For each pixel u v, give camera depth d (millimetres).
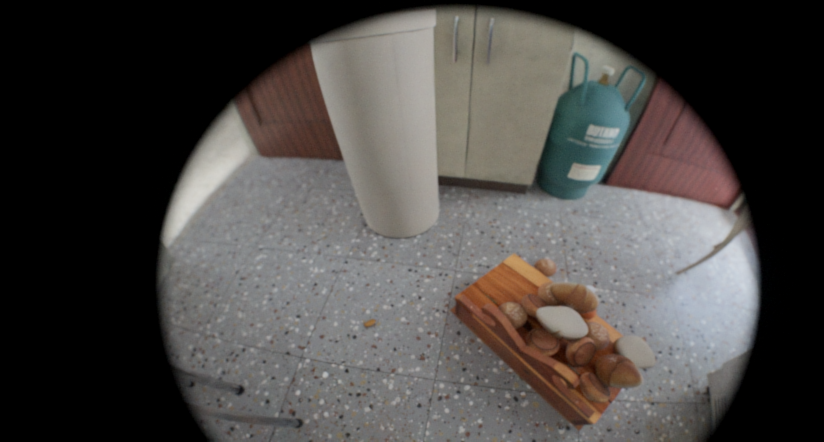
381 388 697
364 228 1023
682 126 902
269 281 873
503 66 682
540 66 666
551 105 763
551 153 1008
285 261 923
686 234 1081
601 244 1018
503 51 645
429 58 553
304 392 679
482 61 677
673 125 916
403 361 740
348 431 632
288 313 809
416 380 713
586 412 552
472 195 1154
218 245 960
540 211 1111
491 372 731
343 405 667
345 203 1103
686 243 1048
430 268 925
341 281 883
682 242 1050
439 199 1132
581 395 586
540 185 1194
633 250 1008
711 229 1115
